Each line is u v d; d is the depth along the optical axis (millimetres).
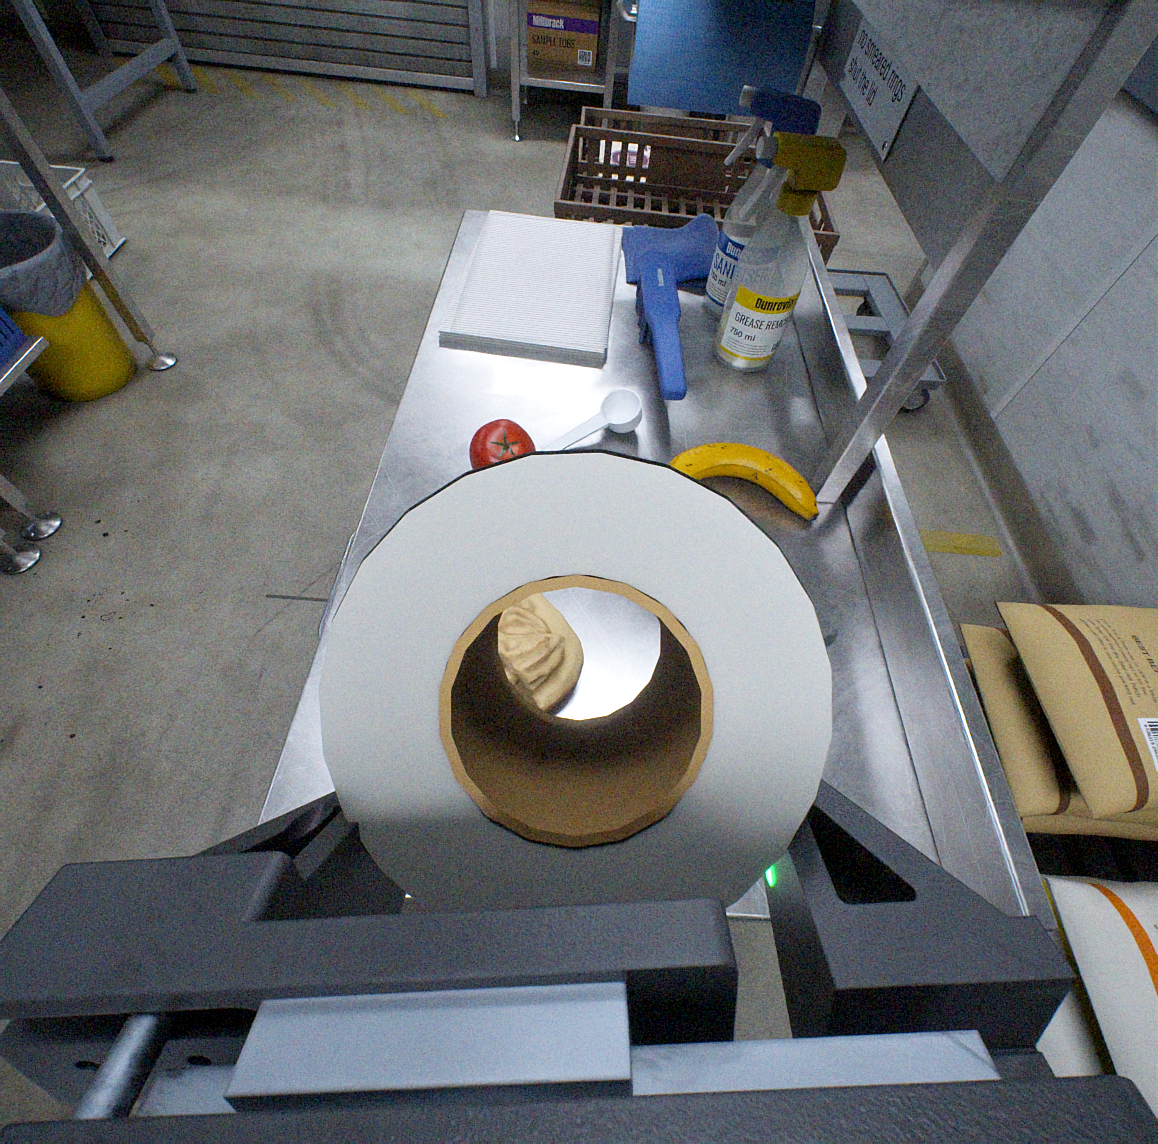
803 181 553
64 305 1532
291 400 1805
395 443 599
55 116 2762
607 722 143
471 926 66
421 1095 56
